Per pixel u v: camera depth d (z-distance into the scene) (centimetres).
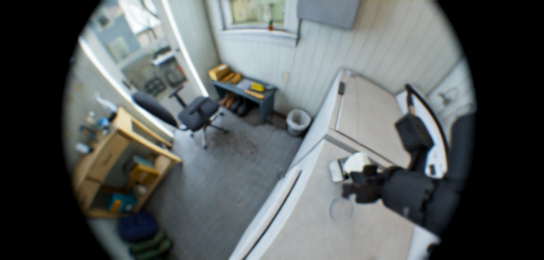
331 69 72.2
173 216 70.4
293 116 129.5
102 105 31.2
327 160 27.4
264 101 107.3
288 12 58.0
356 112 37.5
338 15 35.9
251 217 81.0
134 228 32.6
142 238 34.3
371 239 12.5
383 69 46.1
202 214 78.2
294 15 54.1
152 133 89.3
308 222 18.4
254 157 118.2
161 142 103.4
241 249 20.7
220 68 126.8
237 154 120.0
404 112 37.6
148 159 90.9
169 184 91.2
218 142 128.5
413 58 27.1
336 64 66.8
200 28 88.5
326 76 79.1
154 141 99.6
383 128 32.5
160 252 36.6
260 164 113.5
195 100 112.7
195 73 120.5
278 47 83.3
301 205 21.0
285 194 31.8
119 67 41.7
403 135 7.2
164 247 42.2
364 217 16.7
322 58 70.1
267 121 148.1
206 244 59.7
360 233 14.4
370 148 28.1
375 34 35.8
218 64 142.7
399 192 5.6
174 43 81.1
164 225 61.3
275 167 111.6
